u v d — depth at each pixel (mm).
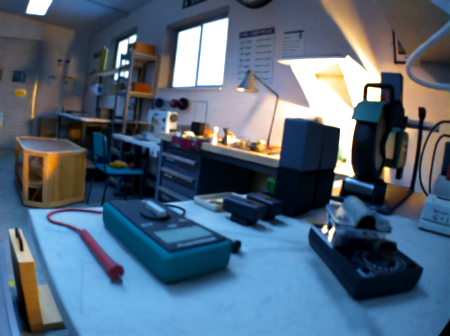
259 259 303
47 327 1053
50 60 5984
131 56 3511
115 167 2904
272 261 298
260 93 2357
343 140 1721
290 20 2073
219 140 2018
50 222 336
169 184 2250
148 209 335
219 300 219
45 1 3677
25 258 1005
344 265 235
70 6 4648
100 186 3852
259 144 1632
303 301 214
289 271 273
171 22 3547
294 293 229
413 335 128
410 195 699
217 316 196
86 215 383
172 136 2134
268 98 2285
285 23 2117
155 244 256
